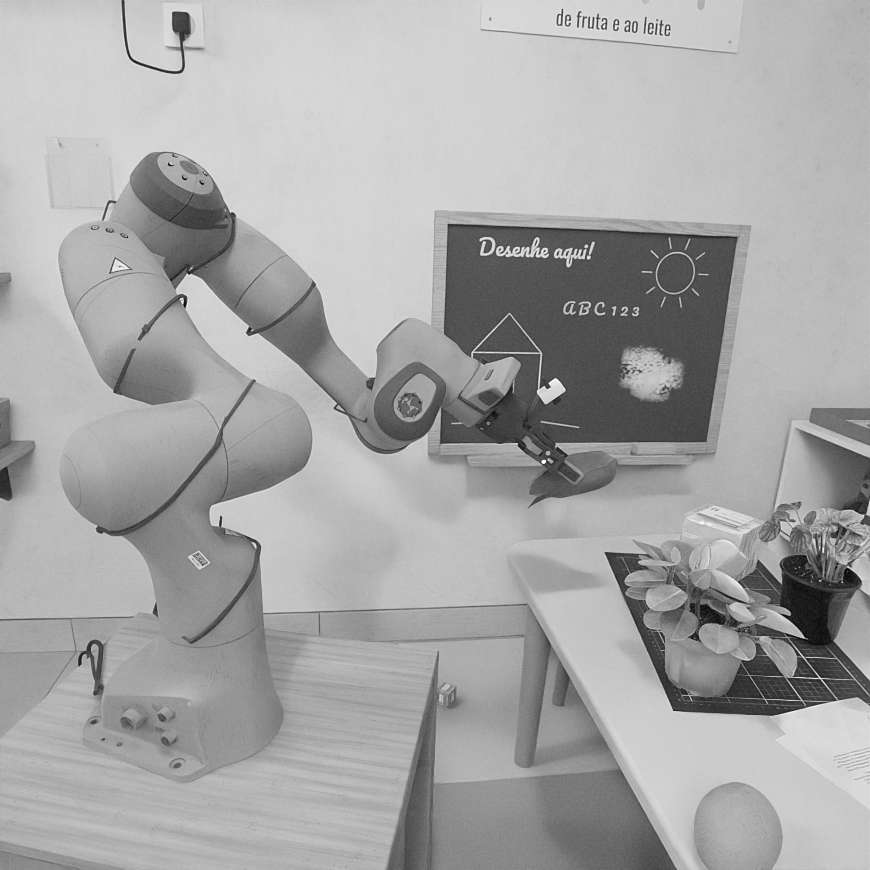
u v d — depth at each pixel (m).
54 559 1.608
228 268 0.811
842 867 0.582
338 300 1.508
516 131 1.446
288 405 0.675
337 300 1.508
